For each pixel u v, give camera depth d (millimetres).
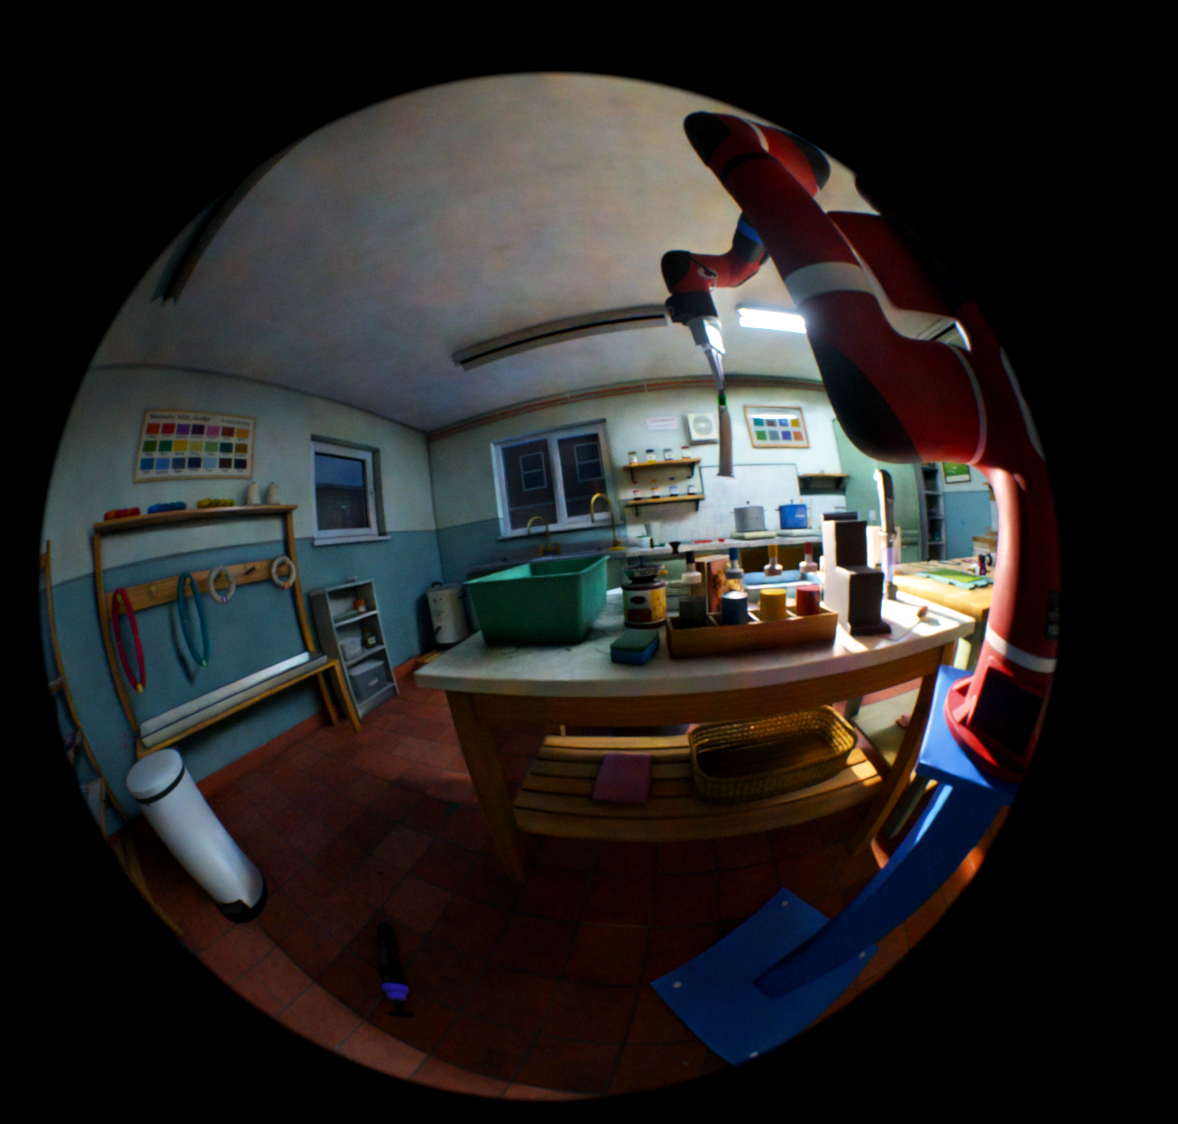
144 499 562
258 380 1170
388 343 1446
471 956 423
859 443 188
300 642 1682
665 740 1047
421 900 615
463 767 1388
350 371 1598
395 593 2691
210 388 826
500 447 3117
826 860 450
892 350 94
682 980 270
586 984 326
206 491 990
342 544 2115
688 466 2551
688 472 2561
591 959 411
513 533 3243
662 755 966
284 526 1596
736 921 410
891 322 623
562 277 1141
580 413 2726
